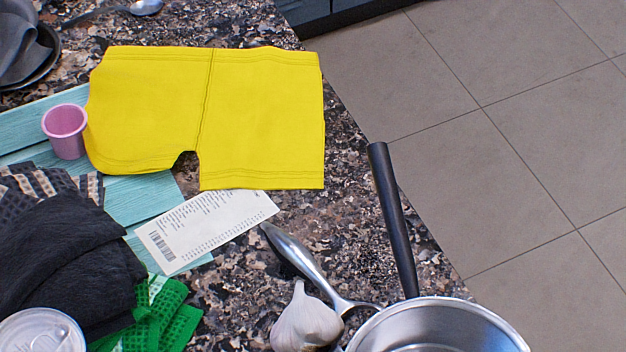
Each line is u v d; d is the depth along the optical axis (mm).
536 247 1972
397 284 898
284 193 968
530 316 1867
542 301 1888
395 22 2409
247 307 884
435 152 2136
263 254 921
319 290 895
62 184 950
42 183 943
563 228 2001
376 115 2208
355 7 2358
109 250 857
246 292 894
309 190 970
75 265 837
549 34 2380
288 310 825
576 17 2421
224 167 981
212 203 959
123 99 1037
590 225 2005
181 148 986
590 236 1987
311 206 957
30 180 943
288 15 2214
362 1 2293
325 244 928
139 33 1120
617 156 2125
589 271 1931
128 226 942
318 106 1040
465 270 1937
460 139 2160
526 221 2013
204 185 971
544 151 2136
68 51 1103
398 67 2306
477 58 2325
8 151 1005
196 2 1154
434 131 2175
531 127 2181
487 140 2157
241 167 978
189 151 1004
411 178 2090
